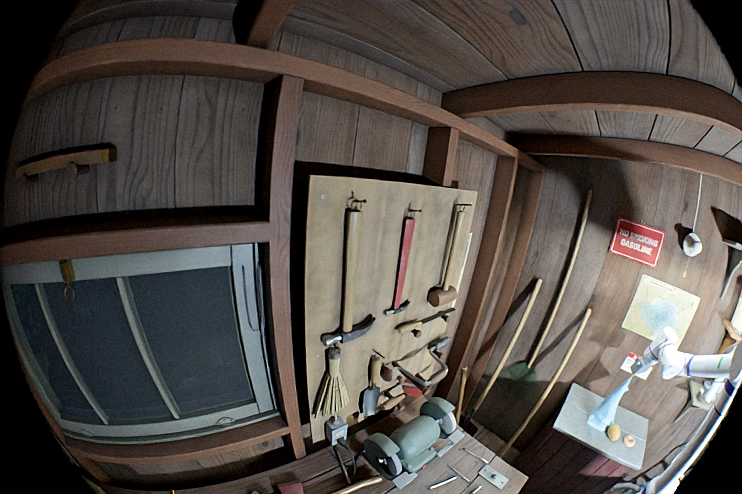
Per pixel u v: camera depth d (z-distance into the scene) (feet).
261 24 0.859
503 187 3.399
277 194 1.387
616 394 2.516
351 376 2.232
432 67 1.820
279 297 1.579
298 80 1.240
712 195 1.625
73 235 0.640
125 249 0.882
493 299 4.980
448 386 4.393
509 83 1.785
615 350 3.173
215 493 1.368
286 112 1.266
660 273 2.587
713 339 1.409
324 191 1.533
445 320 2.758
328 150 1.809
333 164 1.872
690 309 2.009
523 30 1.073
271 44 1.276
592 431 2.507
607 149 2.474
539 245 4.486
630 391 2.749
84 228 0.749
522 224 4.634
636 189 2.896
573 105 1.417
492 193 3.551
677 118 1.129
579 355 3.757
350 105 1.798
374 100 1.664
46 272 0.566
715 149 1.008
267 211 1.445
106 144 0.821
